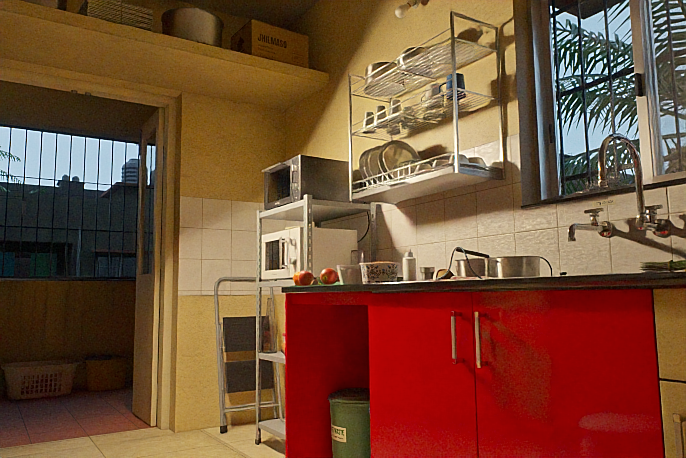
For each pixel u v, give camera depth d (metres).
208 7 3.788
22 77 3.264
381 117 2.687
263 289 3.806
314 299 2.373
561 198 2.108
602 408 1.240
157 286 3.658
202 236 3.614
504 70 2.336
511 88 2.300
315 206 2.857
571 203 2.031
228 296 3.672
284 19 3.966
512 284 1.443
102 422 3.714
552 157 2.288
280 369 3.818
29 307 4.989
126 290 5.446
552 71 2.315
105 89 3.509
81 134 5.428
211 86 3.564
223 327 3.554
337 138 3.431
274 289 3.850
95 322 5.267
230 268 3.694
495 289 1.542
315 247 2.880
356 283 2.166
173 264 3.611
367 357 2.745
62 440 3.257
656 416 1.141
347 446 2.390
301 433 2.511
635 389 1.181
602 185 1.600
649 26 1.924
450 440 1.629
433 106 2.420
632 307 1.195
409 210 2.804
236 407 3.479
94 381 4.978
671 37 1.863
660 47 1.892
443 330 1.677
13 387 4.565
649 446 1.150
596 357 1.259
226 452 2.966
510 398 1.454
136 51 3.043
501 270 1.875
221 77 3.419
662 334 1.140
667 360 1.129
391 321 1.890
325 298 2.298
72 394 4.806
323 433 2.571
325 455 2.565
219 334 3.550
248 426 3.550
